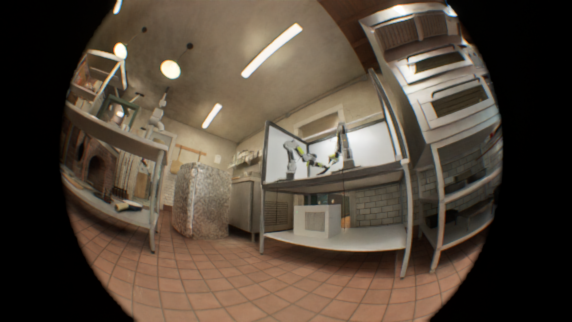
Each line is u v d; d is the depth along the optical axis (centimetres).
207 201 154.6
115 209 43.6
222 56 174.1
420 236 75.5
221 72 204.8
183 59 162.2
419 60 51.6
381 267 60.3
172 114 304.6
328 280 63.1
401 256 62.9
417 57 52.3
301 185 109.0
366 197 152.3
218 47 157.1
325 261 97.7
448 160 71.7
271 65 197.9
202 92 245.9
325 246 84.5
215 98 267.3
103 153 105.3
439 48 30.0
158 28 88.1
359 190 162.2
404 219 106.2
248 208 173.6
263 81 230.9
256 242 164.6
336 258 101.0
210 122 355.2
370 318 16.9
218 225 158.8
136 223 52.8
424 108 51.4
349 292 43.7
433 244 33.3
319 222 119.6
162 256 57.8
